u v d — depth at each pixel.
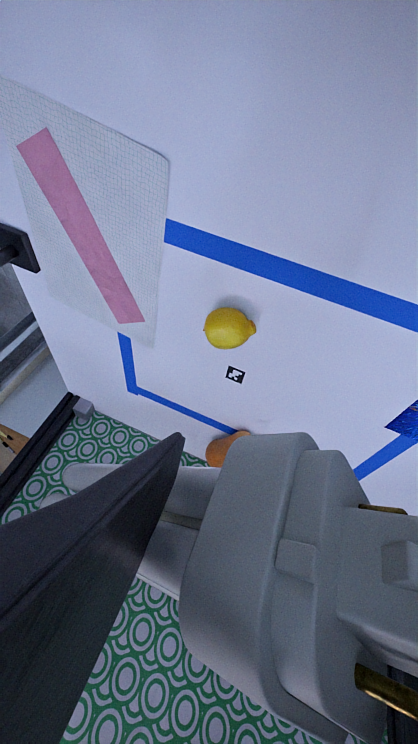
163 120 0.249
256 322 0.364
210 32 0.202
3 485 0.590
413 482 0.472
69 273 0.428
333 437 0.467
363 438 0.442
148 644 0.502
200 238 0.313
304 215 0.260
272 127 0.226
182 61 0.218
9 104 0.288
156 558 0.054
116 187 0.307
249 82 0.213
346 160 0.223
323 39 0.186
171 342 0.452
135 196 0.306
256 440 0.052
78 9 0.220
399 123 0.199
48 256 0.419
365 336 0.321
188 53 0.214
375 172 0.222
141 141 0.267
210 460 0.578
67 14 0.224
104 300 0.441
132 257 0.364
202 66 0.216
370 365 0.345
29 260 0.423
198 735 0.449
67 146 0.296
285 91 0.209
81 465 0.111
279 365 0.401
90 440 0.707
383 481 0.501
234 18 0.194
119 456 0.695
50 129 0.290
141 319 0.439
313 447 0.051
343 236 0.260
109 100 0.254
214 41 0.205
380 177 0.223
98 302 0.450
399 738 0.458
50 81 0.261
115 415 0.734
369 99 0.197
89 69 0.244
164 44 0.215
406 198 0.226
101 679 0.468
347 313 0.310
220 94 0.223
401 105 0.193
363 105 0.199
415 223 0.234
